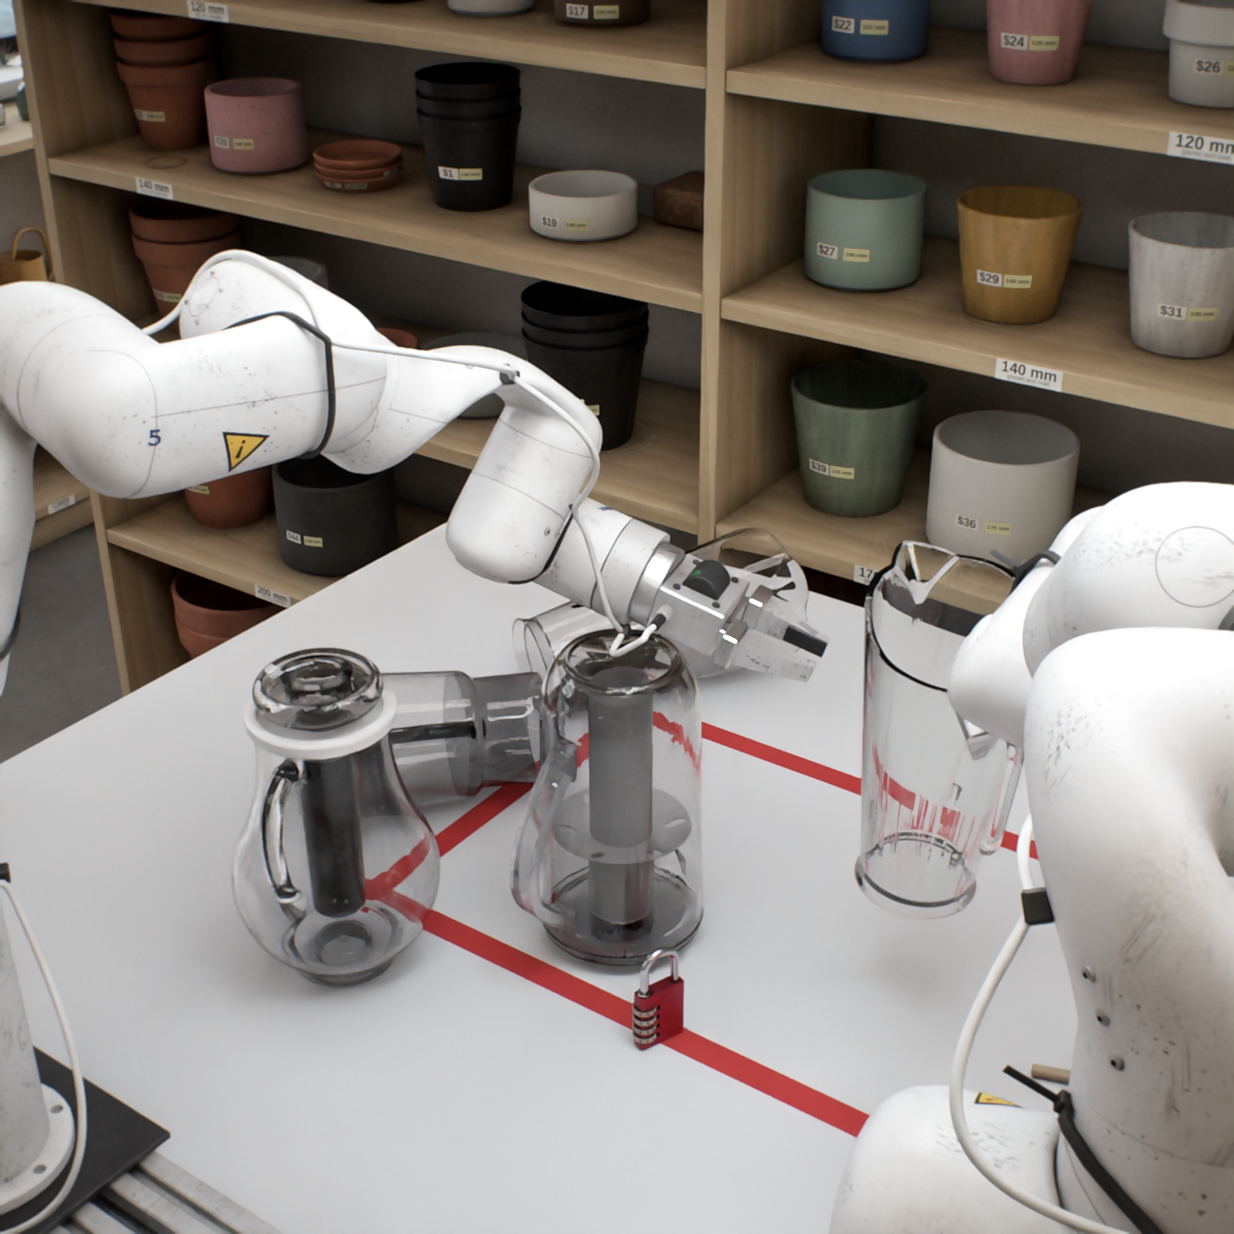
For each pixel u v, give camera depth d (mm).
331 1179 1233
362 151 2554
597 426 1251
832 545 2151
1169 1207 573
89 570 3930
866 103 1863
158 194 2554
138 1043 1355
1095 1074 585
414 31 2169
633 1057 1338
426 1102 1298
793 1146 1257
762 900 1504
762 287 2103
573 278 2181
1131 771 561
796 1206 1209
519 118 2370
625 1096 1302
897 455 2181
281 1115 1287
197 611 2973
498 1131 1272
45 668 3554
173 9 2389
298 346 977
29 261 3876
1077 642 607
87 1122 1219
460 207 2390
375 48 2694
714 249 2043
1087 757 569
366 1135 1270
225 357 952
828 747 1712
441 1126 1277
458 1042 1354
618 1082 1315
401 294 2868
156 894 1517
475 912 1493
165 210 2843
